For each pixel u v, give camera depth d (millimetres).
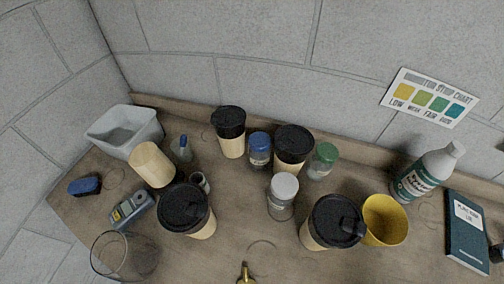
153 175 318
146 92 580
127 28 385
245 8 276
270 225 340
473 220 275
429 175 263
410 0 171
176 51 403
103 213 348
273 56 332
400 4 182
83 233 310
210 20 313
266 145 360
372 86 298
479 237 244
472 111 225
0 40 180
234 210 364
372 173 413
